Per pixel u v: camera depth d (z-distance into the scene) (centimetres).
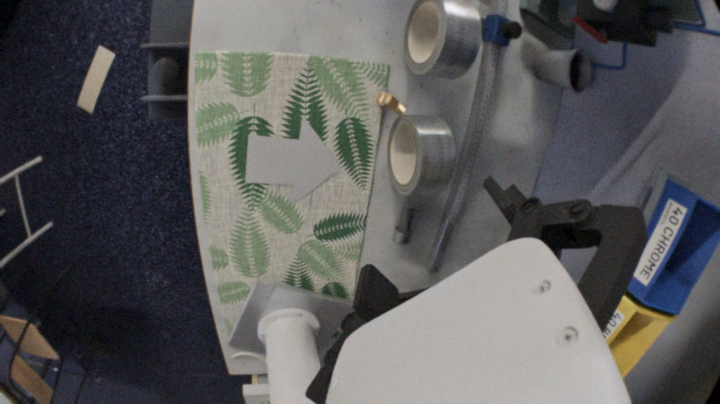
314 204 42.8
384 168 43.2
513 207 11.0
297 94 35.2
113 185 108.4
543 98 45.0
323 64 34.2
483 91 39.3
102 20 76.6
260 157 37.5
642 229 5.8
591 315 5.2
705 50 15.6
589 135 41.1
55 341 128.7
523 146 48.6
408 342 8.4
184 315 151.7
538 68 40.0
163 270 134.7
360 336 11.2
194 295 146.8
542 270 6.7
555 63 35.8
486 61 37.6
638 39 22.5
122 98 94.3
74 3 67.6
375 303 15.4
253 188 39.3
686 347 17.5
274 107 35.2
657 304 16.4
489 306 7.2
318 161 39.9
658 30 18.2
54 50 72.7
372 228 47.6
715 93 15.7
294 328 46.9
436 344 7.4
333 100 36.7
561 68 34.8
